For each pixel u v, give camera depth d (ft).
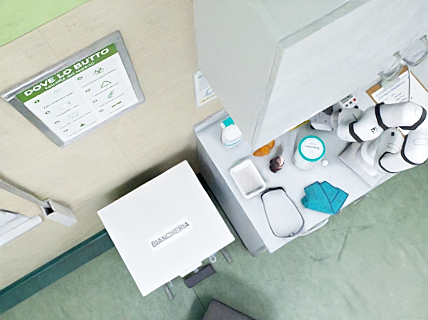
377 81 6.849
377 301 8.907
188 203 6.541
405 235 9.214
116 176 6.582
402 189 9.444
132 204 6.542
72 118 4.325
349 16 2.735
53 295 8.969
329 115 5.752
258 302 8.915
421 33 4.160
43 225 6.703
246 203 6.411
